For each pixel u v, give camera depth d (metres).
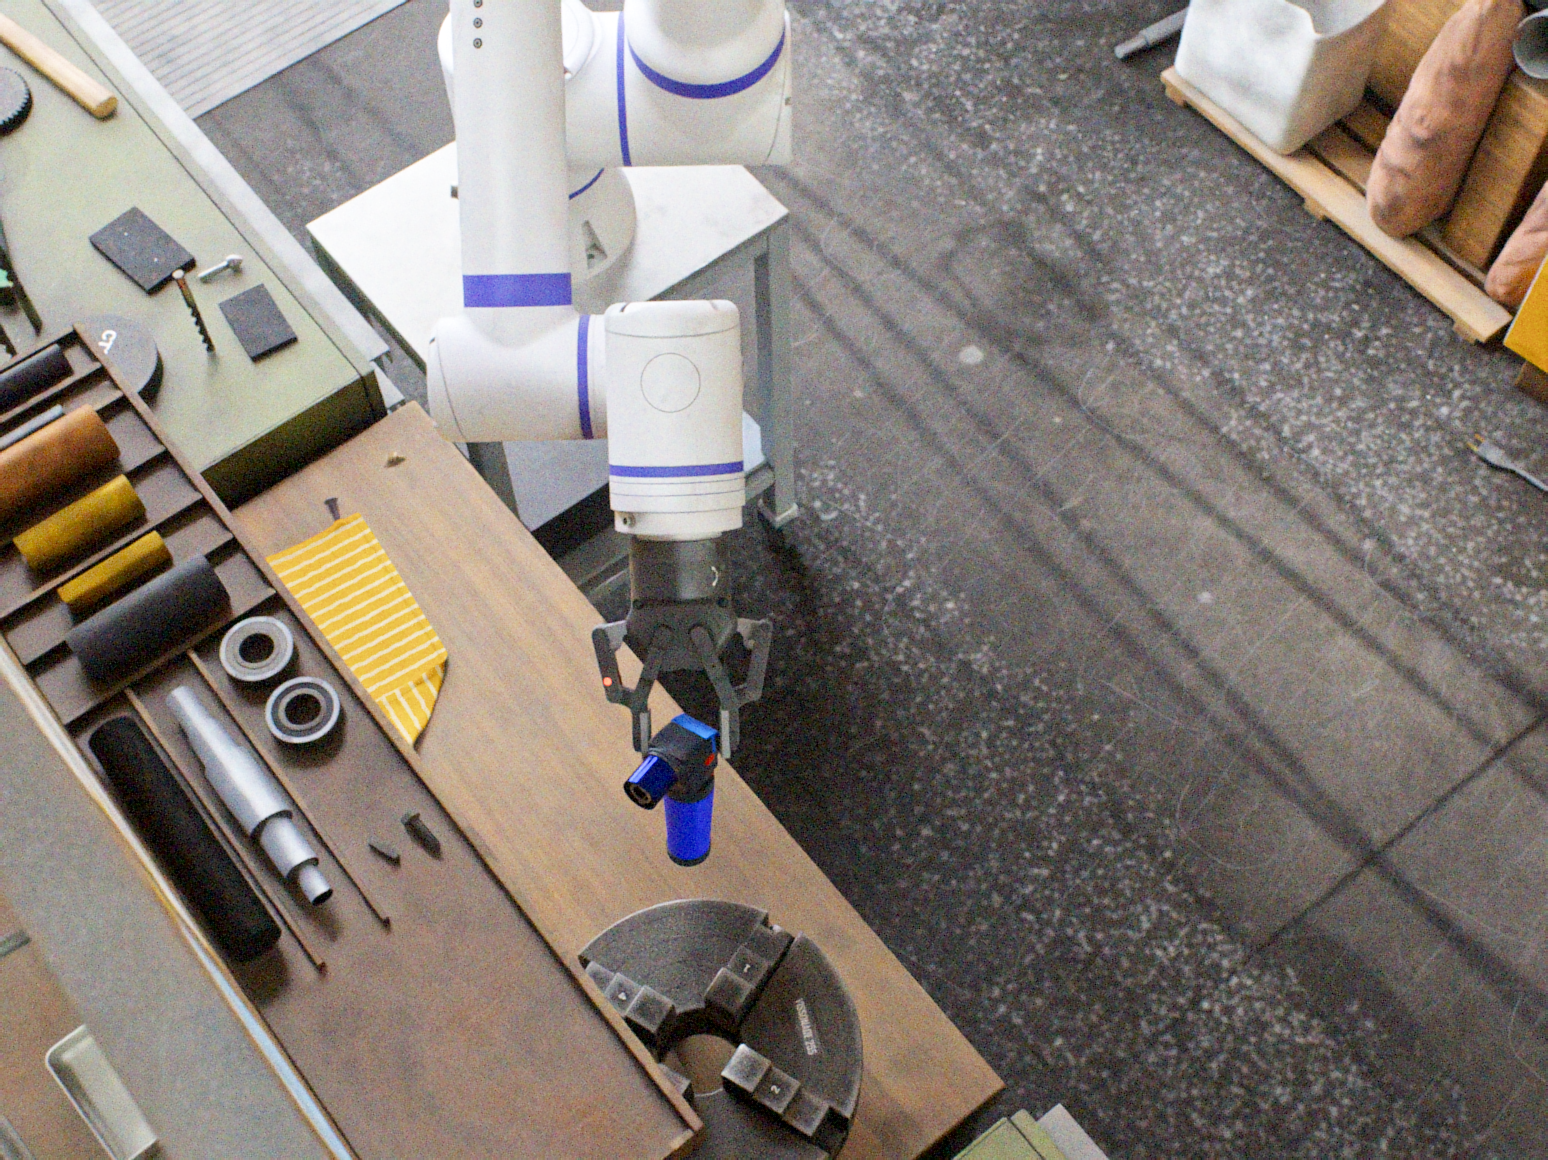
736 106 1.995
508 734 1.843
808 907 1.752
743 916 1.625
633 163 2.083
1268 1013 2.514
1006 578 2.839
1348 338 3.038
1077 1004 2.525
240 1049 0.722
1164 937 2.567
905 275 3.117
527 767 1.826
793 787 2.683
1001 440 2.957
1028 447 2.950
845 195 3.201
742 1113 1.544
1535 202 2.830
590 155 2.065
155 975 0.737
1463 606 2.800
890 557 2.860
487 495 1.976
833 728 2.726
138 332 1.991
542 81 1.545
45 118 2.173
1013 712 2.732
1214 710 2.727
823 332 3.064
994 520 2.888
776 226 2.268
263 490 2.019
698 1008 1.588
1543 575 2.823
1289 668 2.757
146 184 2.123
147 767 1.355
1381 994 2.523
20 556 1.481
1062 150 3.239
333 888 1.344
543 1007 1.299
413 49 3.383
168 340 2.018
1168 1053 2.491
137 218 2.086
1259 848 2.625
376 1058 1.285
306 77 3.355
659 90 1.984
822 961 1.604
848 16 3.400
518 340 1.566
